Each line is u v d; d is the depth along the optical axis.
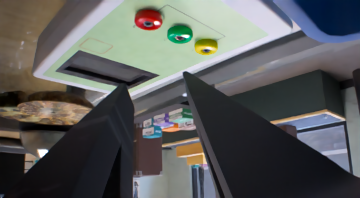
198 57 0.136
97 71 0.147
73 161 0.052
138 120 2.237
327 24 0.090
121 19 0.099
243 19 0.106
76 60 0.131
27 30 0.425
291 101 2.915
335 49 2.349
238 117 0.060
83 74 0.143
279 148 0.051
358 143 2.939
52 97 0.208
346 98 3.103
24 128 0.300
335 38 0.092
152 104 0.318
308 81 2.827
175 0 0.091
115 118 0.070
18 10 0.415
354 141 2.970
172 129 2.324
